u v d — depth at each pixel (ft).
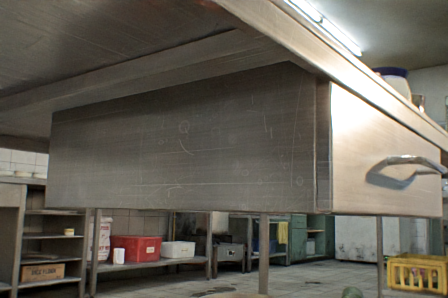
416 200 1.999
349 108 1.400
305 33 1.169
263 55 1.183
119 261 11.289
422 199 2.090
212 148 1.539
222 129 1.523
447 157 3.539
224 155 1.502
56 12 1.124
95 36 1.272
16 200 8.859
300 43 1.141
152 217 14.511
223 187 1.486
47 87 1.762
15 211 9.230
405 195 1.857
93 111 2.014
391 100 1.773
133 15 1.129
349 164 1.369
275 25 1.040
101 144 1.943
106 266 10.746
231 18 0.929
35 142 3.244
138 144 1.788
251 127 1.447
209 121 1.565
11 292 8.717
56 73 1.631
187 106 1.643
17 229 8.899
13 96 1.934
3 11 1.127
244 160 1.446
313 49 1.203
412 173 1.974
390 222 18.922
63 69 1.582
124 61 1.479
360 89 1.486
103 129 1.948
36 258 9.799
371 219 19.443
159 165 1.694
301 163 1.314
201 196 1.541
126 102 1.873
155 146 1.723
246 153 1.445
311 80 1.331
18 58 1.479
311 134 1.307
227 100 1.526
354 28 16.737
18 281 9.330
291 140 1.346
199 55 1.256
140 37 1.270
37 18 1.163
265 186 1.382
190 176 1.586
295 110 1.352
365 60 20.114
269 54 1.175
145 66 1.399
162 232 14.832
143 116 1.792
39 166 11.435
